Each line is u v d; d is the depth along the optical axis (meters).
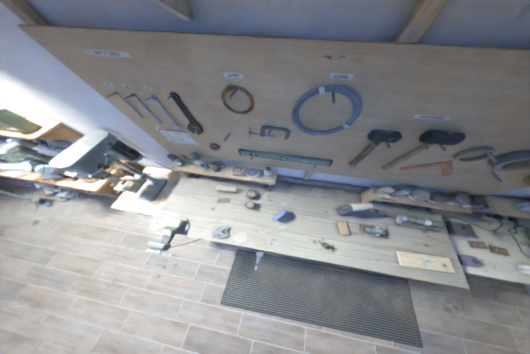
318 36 0.353
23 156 1.357
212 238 1.008
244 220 1.074
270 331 1.357
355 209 0.899
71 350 1.297
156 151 1.172
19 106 0.878
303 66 0.386
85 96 0.695
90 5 0.370
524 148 0.513
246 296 1.494
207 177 1.280
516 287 1.526
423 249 0.965
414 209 1.115
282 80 0.430
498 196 0.907
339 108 0.486
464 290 1.515
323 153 0.746
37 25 0.405
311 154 0.773
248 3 0.321
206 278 1.579
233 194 1.190
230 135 0.733
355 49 0.335
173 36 0.371
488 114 0.423
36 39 0.437
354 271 1.606
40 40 0.438
